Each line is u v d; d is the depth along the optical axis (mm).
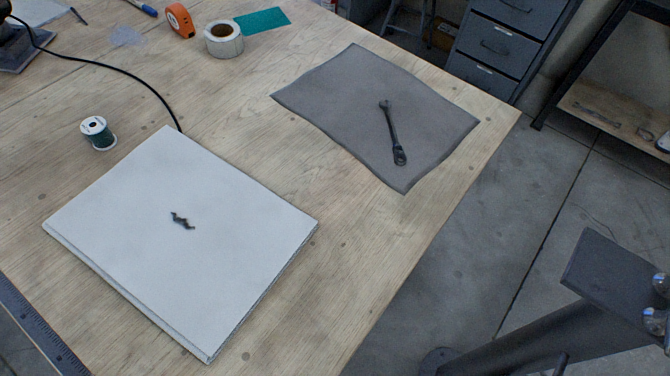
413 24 2572
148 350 581
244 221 686
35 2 1011
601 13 1965
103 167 751
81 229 660
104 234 657
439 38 2405
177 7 928
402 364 1430
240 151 792
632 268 580
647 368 1477
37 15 982
